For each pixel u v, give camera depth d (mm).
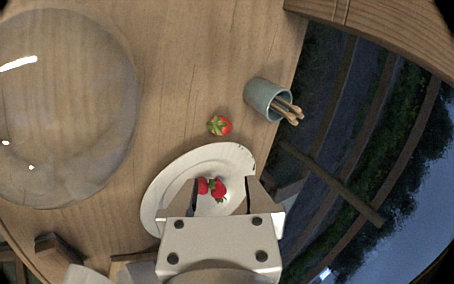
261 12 261
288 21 291
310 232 2028
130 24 189
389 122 4046
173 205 167
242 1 238
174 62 239
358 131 3476
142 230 355
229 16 242
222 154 339
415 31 139
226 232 125
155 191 302
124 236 339
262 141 405
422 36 133
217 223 131
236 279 91
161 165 307
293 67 349
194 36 234
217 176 378
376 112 1381
